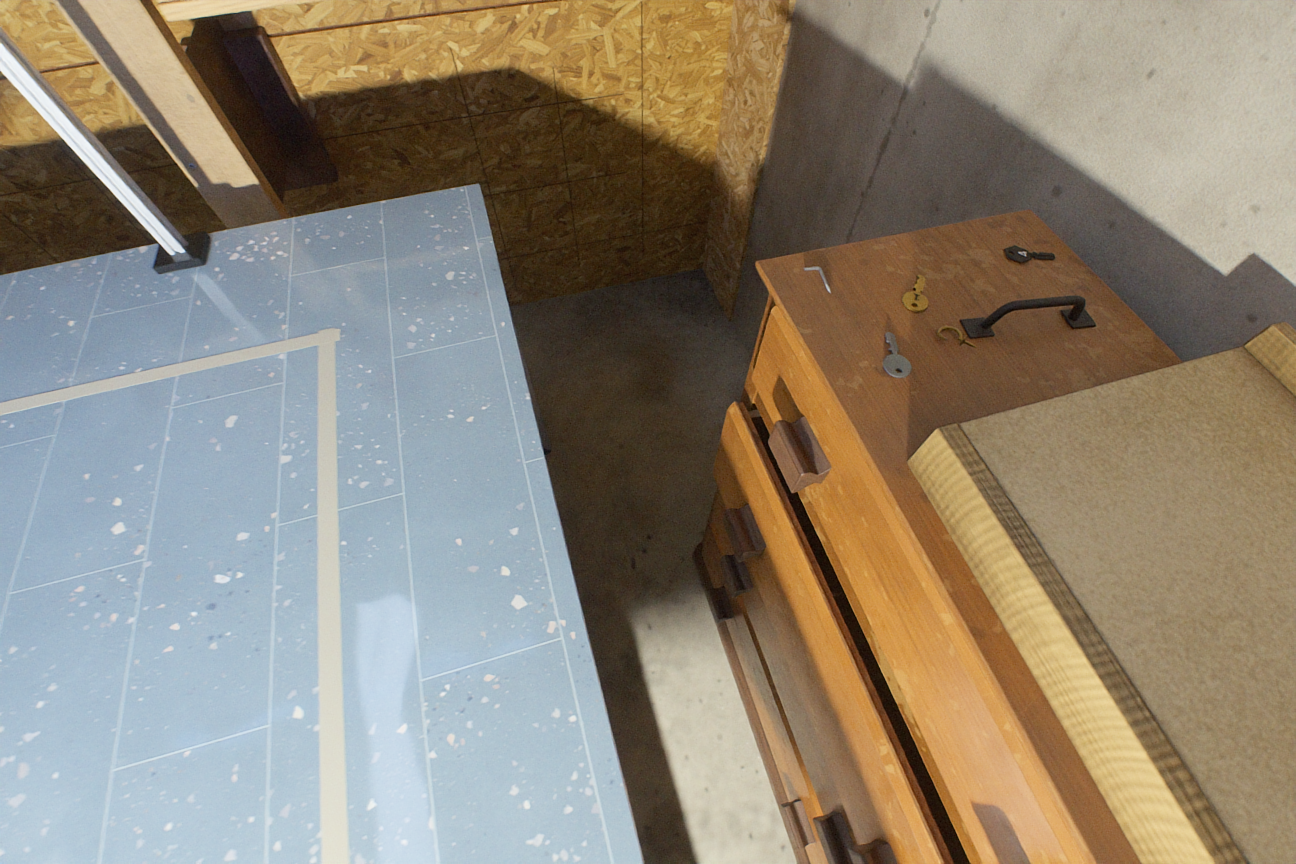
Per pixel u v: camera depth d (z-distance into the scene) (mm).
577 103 1206
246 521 509
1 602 467
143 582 478
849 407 423
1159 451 346
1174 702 269
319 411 574
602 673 1126
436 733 419
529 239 1476
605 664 1135
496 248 1470
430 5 982
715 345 1588
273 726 420
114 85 943
